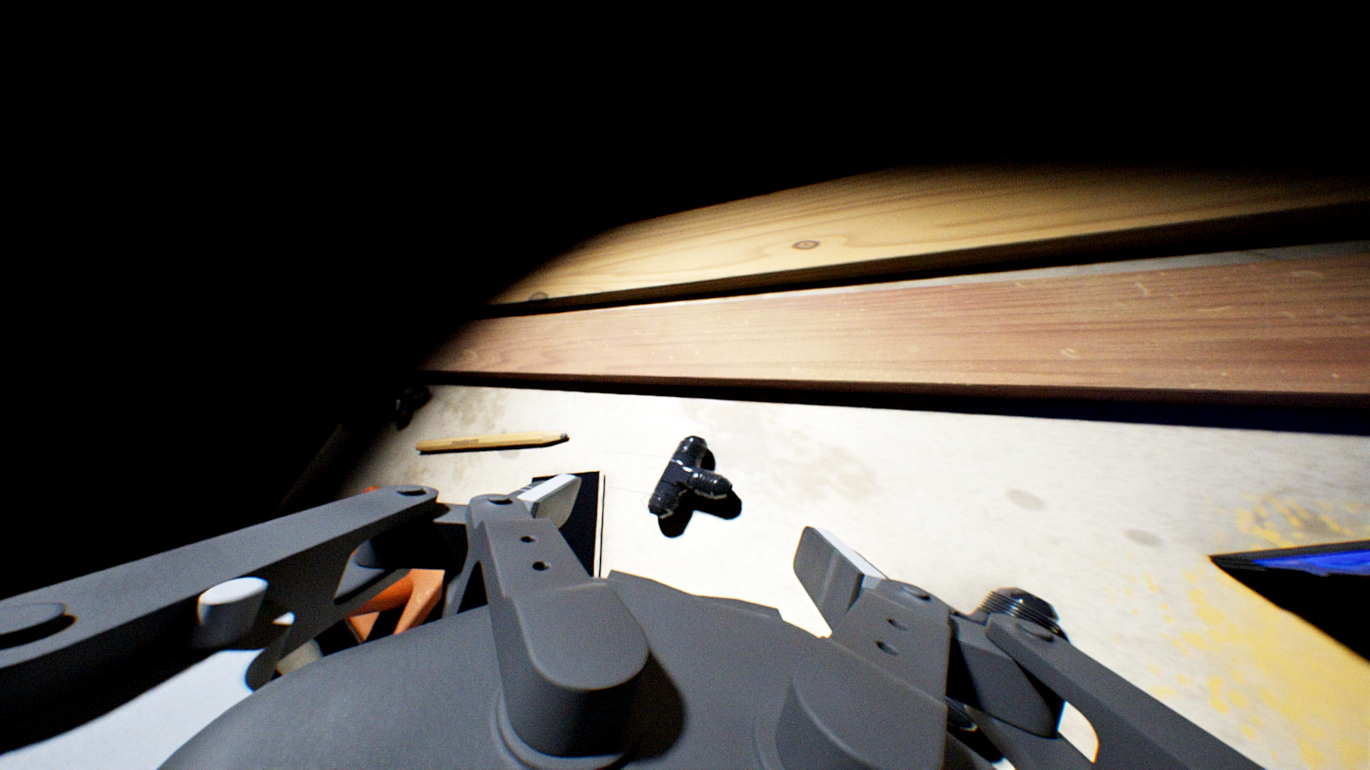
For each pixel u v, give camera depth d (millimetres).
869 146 1710
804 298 233
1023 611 120
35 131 1140
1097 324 161
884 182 269
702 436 223
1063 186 209
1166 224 175
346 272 1352
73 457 3519
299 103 3368
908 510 162
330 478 343
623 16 2032
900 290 209
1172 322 151
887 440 182
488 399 326
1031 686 60
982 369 168
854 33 2137
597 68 2308
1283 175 168
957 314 188
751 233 293
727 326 244
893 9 1849
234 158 1089
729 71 2490
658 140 2772
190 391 3560
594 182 2763
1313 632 108
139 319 1590
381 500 70
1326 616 108
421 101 2789
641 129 2999
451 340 379
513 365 311
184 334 1782
